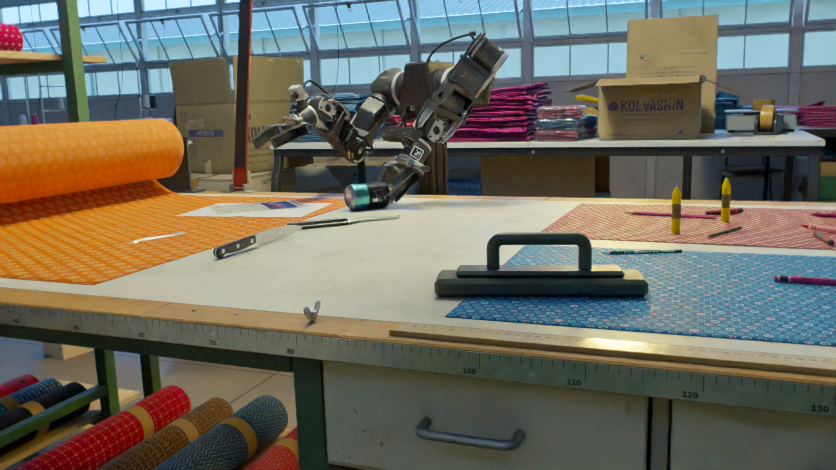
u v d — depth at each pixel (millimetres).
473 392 752
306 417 856
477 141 3267
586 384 672
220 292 953
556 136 3139
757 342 699
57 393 2178
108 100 9330
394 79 2049
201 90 3704
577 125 3100
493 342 716
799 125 4992
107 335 882
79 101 2106
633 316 791
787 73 6500
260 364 867
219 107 3665
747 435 660
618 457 707
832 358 634
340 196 1909
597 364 665
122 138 1808
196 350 899
